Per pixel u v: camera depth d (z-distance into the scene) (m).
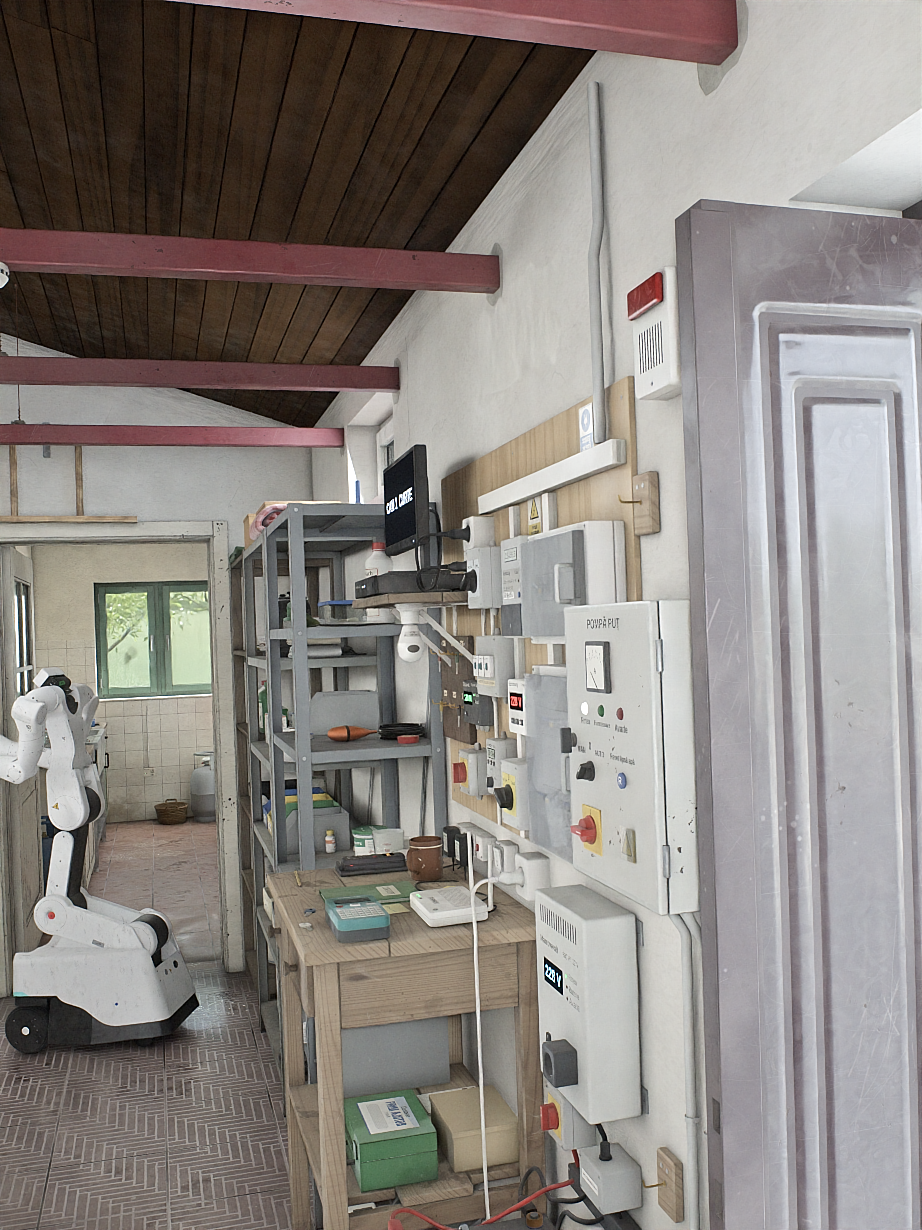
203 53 2.156
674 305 1.519
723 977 1.117
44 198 3.135
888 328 1.199
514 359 2.311
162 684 9.706
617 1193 1.795
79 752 4.353
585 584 1.763
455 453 2.780
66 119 2.597
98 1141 3.388
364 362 3.901
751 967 1.126
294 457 5.223
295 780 5.085
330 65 2.083
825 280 1.176
